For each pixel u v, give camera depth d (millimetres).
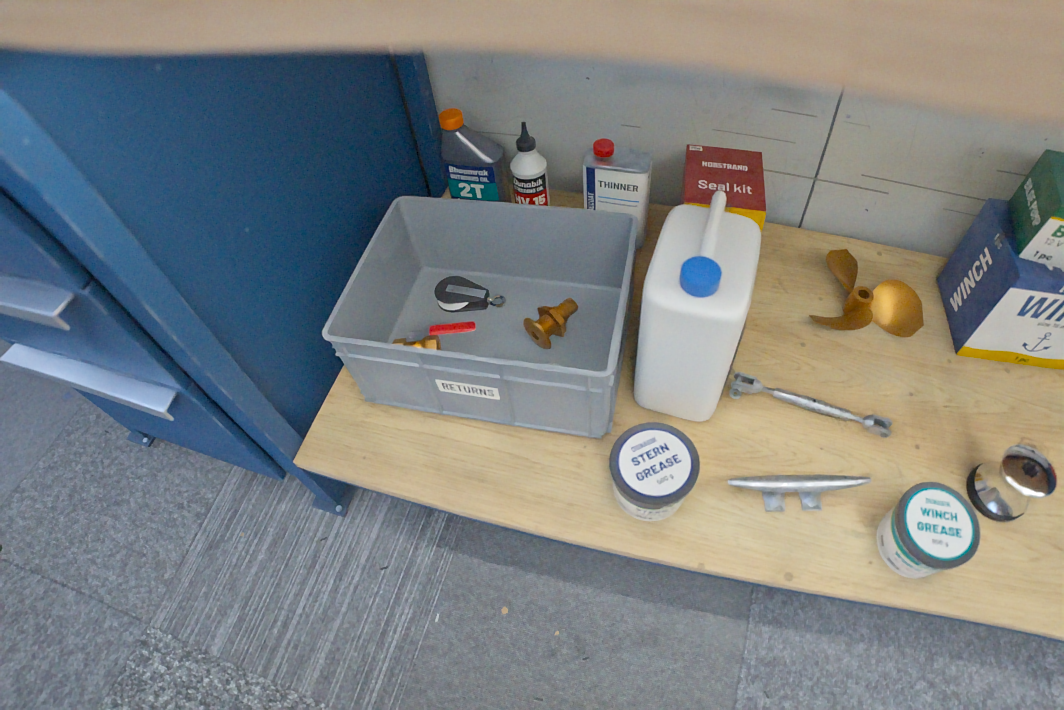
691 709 777
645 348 734
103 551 959
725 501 763
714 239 651
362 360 786
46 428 1131
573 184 1175
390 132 1004
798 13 144
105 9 201
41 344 724
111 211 470
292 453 832
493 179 1015
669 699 788
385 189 1033
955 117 812
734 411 842
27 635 874
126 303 538
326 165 846
